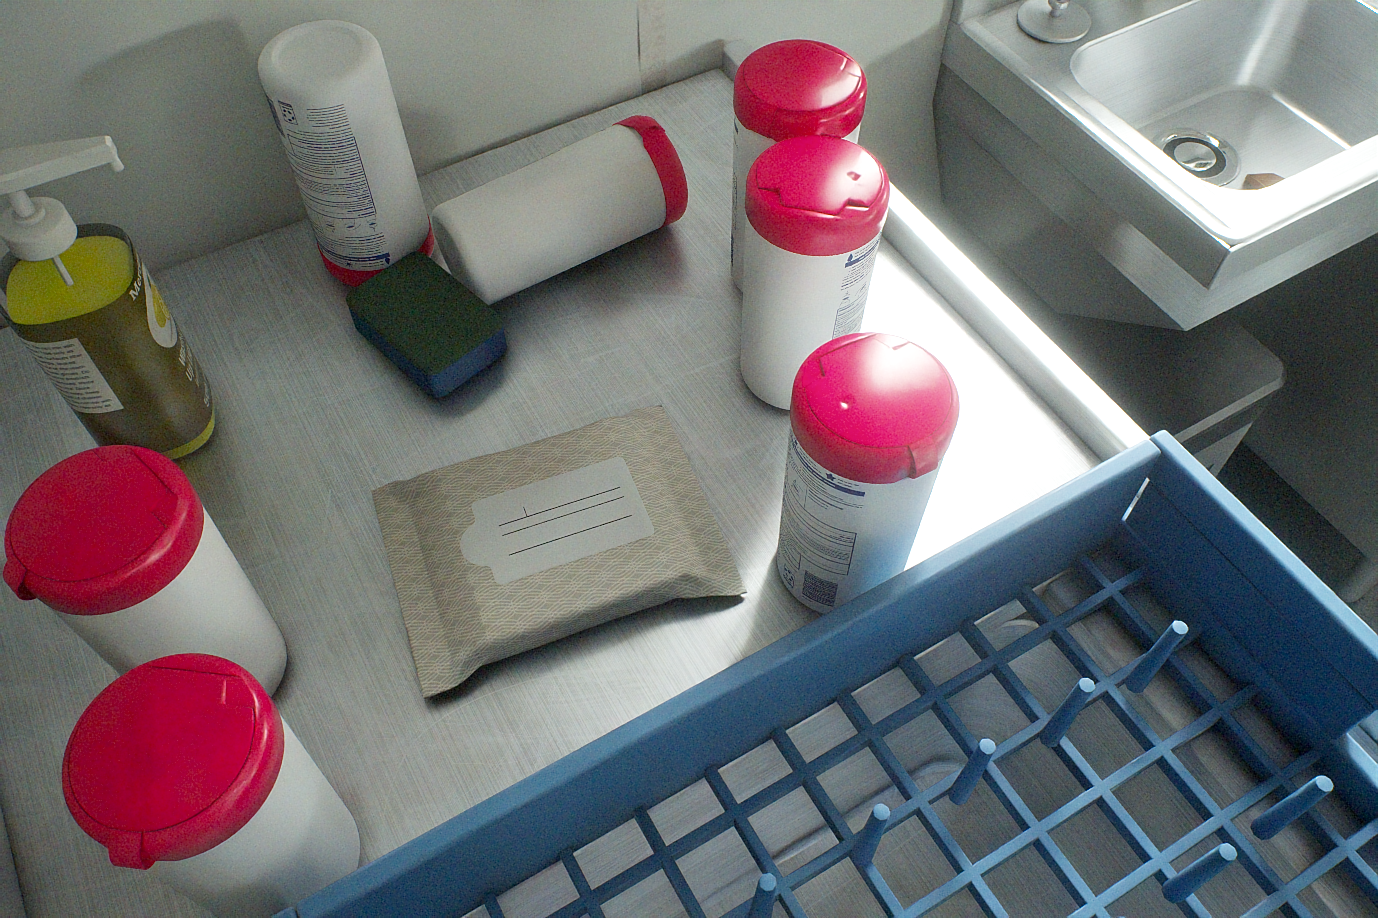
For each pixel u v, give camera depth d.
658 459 0.699
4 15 0.646
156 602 0.498
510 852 0.520
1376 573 1.604
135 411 0.664
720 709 0.526
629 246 0.822
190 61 0.721
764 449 0.717
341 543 0.678
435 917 0.532
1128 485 0.604
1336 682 0.553
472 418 0.732
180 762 0.424
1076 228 1.034
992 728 0.797
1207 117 1.167
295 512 0.691
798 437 0.537
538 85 0.875
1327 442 1.552
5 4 0.642
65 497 0.493
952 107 1.119
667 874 0.555
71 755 0.429
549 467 0.677
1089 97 0.994
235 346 0.768
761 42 0.963
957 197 1.235
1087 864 0.767
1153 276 0.974
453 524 0.656
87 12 0.668
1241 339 1.321
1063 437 0.721
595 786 0.514
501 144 0.899
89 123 0.716
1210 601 0.611
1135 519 0.638
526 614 0.621
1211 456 1.367
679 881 0.548
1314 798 0.511
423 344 0.726
